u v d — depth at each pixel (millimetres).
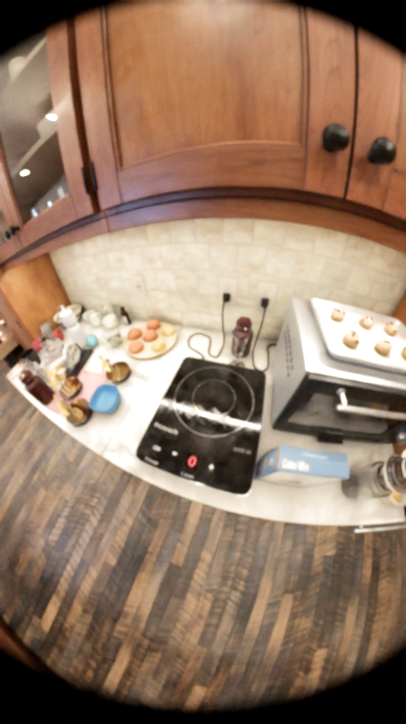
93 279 775
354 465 317
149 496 942
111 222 271
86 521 755
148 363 646
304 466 211
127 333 803
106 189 208
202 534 760
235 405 434
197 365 545
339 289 464
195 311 735
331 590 352
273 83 62
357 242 346
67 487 912
